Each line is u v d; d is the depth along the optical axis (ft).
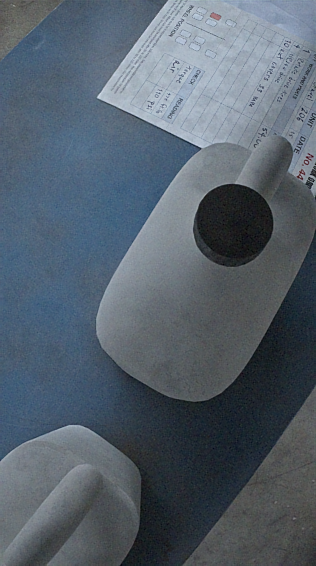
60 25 2.131
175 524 1.748
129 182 1.990
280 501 2.452
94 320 1.885
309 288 1.928
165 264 1.108
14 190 1.973
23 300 1.892
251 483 2.469
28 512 1.112
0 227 1.943
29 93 2.058
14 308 1.885
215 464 1.795
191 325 1.125
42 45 2.108
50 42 2.112
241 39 2.130
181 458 1.797
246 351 1.182
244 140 2.031
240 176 1.111
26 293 1.897
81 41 2.115
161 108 2.049
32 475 1.163
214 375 1.180
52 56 2.097
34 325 1.875
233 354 1.162
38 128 2.027
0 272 1.910
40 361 1.851
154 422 1.820
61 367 1.849
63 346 1.863
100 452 1.459
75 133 2.025
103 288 1.908
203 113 2.050
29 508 1.118
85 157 2.006
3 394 1.823
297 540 2.411
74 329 1.876
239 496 2.455
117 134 2.028
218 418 1.828
